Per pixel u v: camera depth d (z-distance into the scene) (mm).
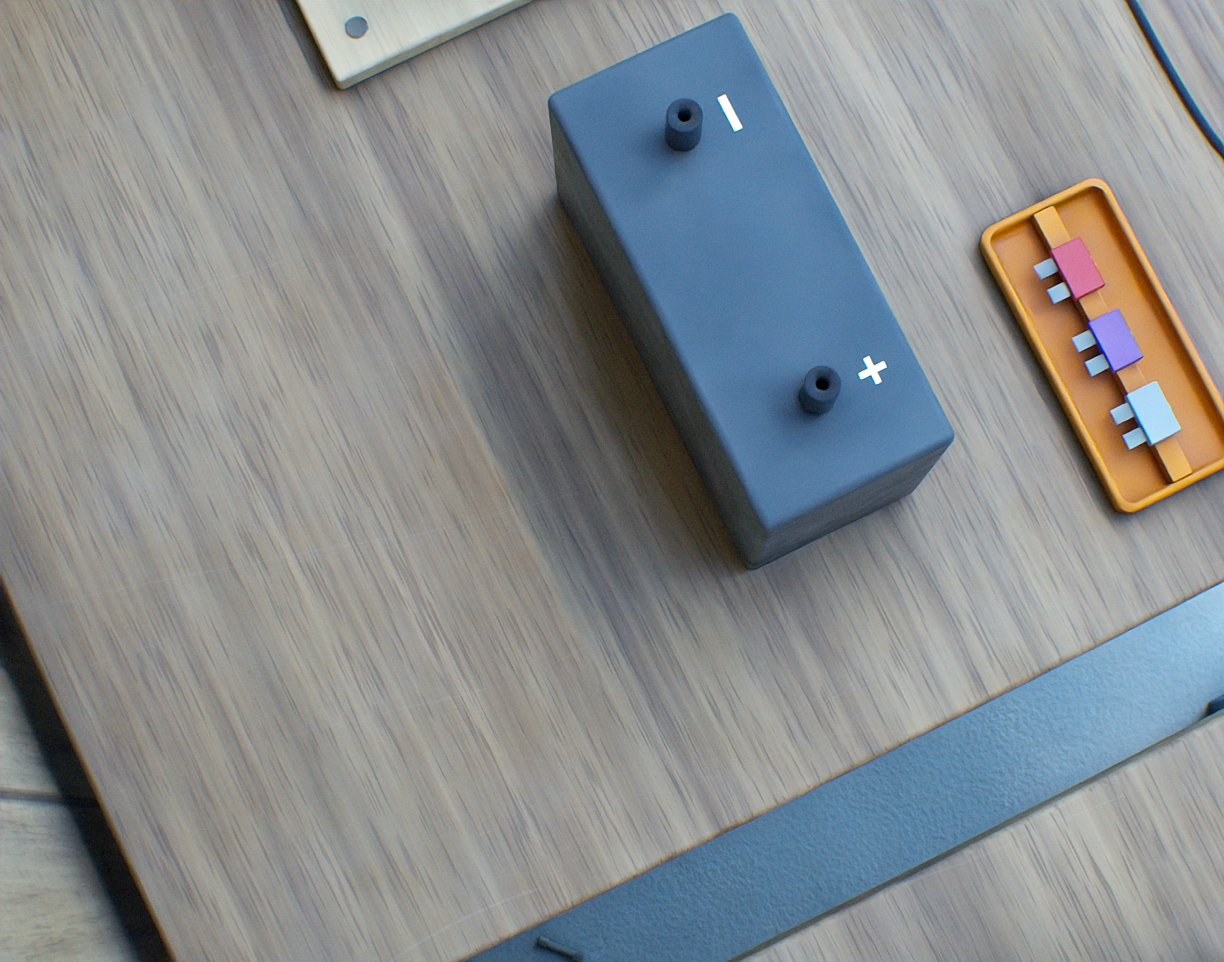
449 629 825
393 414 836
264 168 849
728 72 743
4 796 757
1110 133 850
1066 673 1700
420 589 827
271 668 823
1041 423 834
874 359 729
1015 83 853
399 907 811
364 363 839
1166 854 812
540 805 816
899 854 1682
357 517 831
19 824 759
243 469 833
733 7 857
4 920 684
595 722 820
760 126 740
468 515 831
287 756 819
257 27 857
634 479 832
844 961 808
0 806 746
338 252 845
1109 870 811
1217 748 817
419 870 813
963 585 826
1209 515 829
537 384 837
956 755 1692
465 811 816
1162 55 851
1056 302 828
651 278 733
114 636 825
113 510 831
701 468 811
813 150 849
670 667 823
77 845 828
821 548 828
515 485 832
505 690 822
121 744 819
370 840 814
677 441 834
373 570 828
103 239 846
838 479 724
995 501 831
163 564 829
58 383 838
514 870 813
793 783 817
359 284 843
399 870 813
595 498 831
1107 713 1696
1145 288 838
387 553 829
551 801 816
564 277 843
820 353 729
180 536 830
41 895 742
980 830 1684
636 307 772
